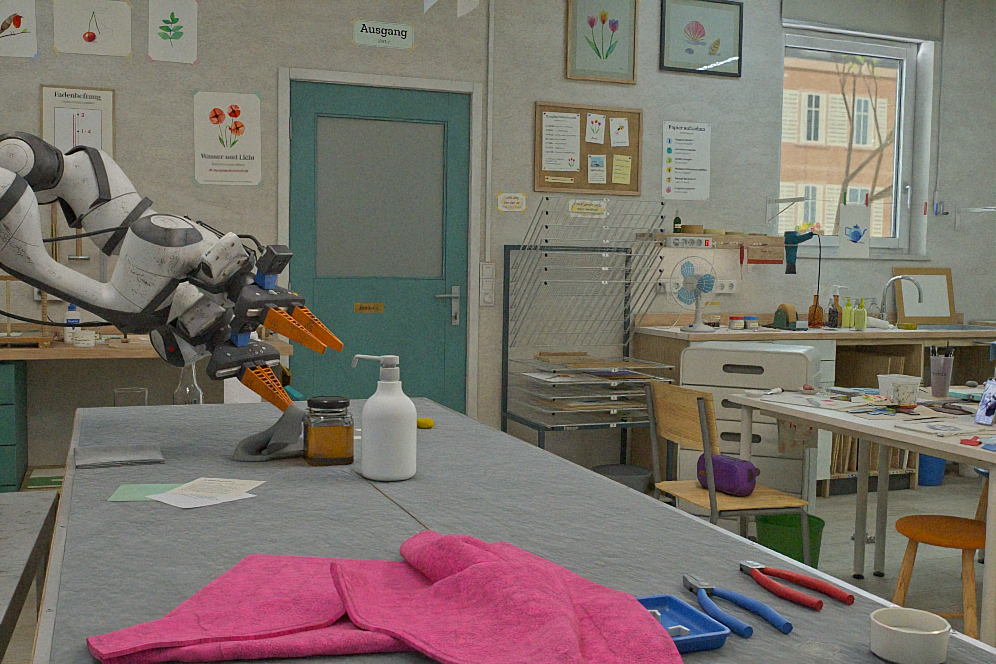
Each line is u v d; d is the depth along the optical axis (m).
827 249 6.148
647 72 5.478
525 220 5.290
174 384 4.730
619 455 5.587
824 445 5.369
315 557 1.072
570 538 1.179
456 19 5.081
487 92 5.167
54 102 4.456
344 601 0.867
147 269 1.528
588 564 1.078
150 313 1.555
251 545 1.126
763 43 5.722
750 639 0.867
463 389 5.242
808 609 0.946
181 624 0.841
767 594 0.988
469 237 5.188
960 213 6.316
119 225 1.755
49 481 4.072
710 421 3.218
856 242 5.679
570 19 5.274
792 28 5.949
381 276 5.051
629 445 5.604
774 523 3.882
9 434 3.865
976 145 6.323
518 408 5.353
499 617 0.848
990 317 6.465
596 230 5.438
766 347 4.301
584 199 4.917
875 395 3.636
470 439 1.824
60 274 1.514
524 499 1.369
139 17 4.560
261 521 1.230
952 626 3.491
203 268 1.559
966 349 6.306
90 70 4.505
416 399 2.336
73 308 4.090
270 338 4.542
